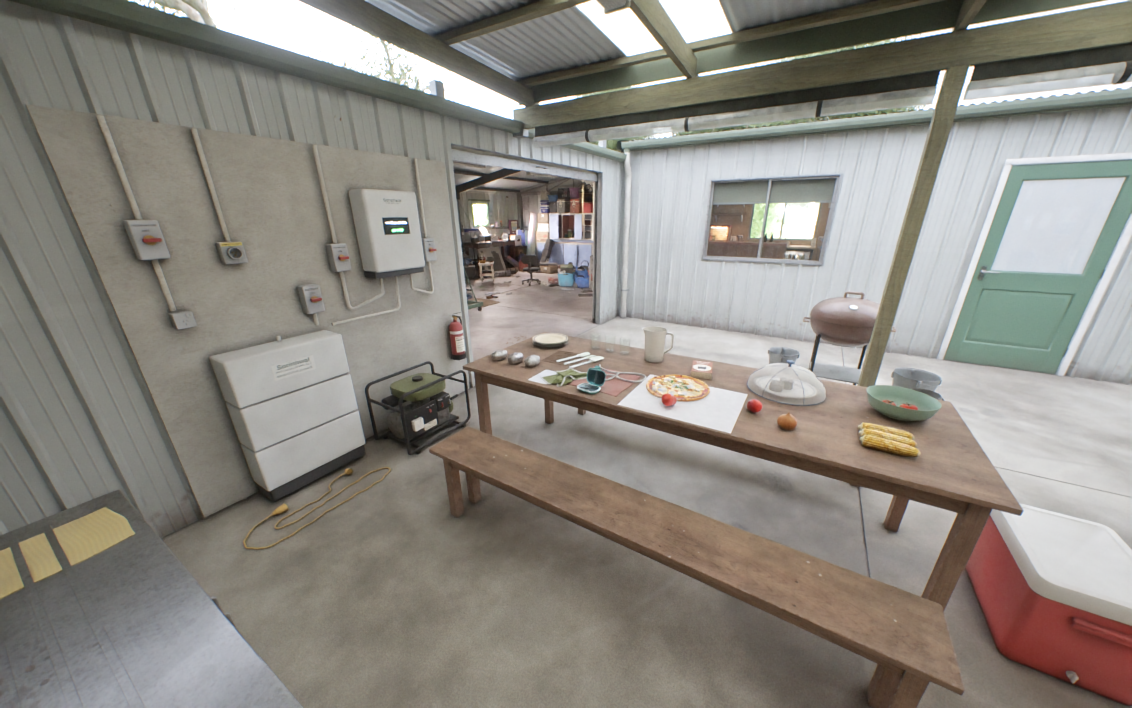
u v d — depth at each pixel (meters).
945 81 2.177
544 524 2.143
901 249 2.492
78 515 0.968
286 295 2.318
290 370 2.228
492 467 1.889
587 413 3.345
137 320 1.818
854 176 4.451
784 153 4.734
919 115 3.894
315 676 1.439
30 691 0.609
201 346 2.030
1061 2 1.971
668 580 1.811
